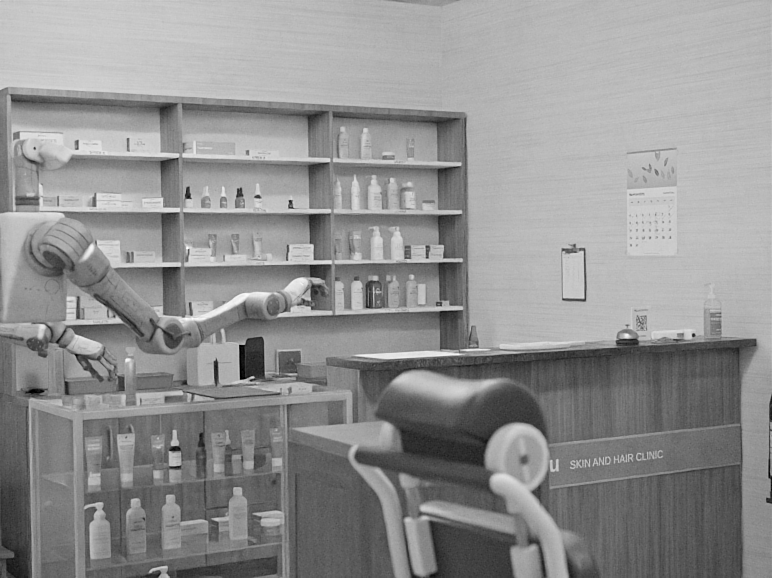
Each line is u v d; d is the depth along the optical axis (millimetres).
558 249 6026
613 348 4621
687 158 5314
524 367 4530
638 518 4808
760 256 4996
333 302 6212
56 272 3294
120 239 5888
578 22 5872
